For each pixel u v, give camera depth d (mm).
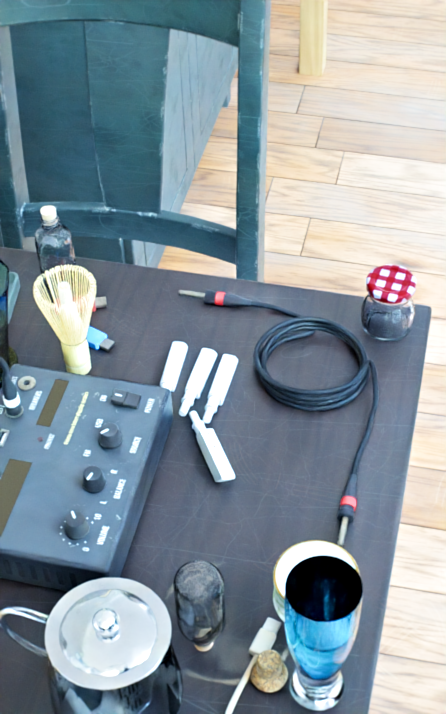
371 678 932
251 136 1444
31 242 1675
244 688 928
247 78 1397
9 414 1064
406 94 2828
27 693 930
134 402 1068
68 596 873
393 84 2859
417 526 1952
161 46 1447
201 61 2361
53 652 840
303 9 2762
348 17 3087
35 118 1880
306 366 1170
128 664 830
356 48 2978
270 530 1034
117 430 1030
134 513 1014
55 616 861
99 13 1436
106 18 1439
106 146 1543
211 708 917
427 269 2389
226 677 936
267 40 1385
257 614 976
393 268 1167
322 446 1099
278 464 1085
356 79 2879
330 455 1091
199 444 1095
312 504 1053
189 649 954
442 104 2795
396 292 1143
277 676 917
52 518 987
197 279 1263
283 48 2987
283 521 1041
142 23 1435
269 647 946
